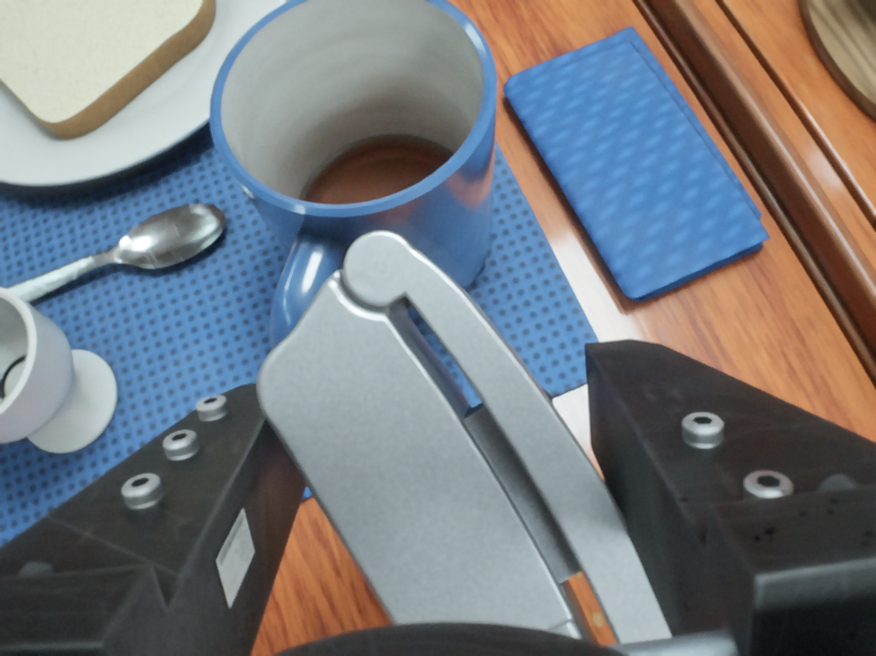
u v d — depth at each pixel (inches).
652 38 12.14
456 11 7.65
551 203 11.12
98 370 10.25
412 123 10.25
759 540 2.69
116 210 11.50
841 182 11.01
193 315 10.74
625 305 10.45
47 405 8.55
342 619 9.19
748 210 10.40
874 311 9.50
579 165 10.84
